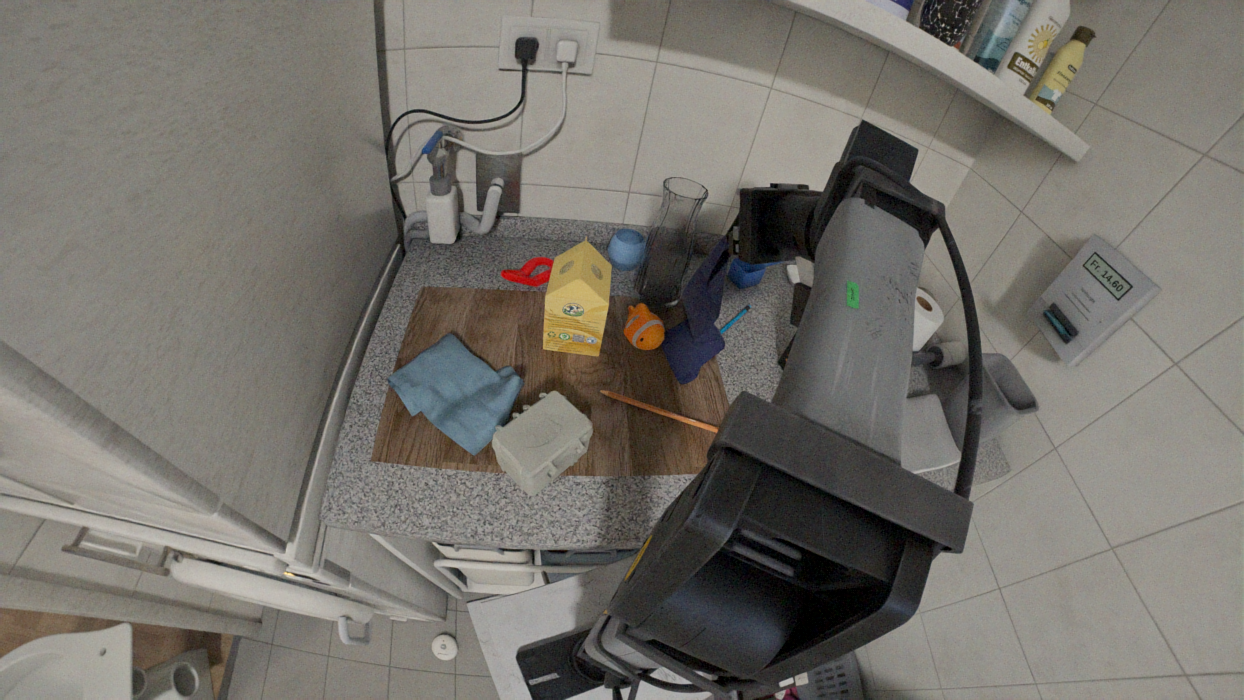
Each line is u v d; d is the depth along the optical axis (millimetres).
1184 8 258
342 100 401
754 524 112
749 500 115
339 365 498
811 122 651
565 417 462
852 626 103
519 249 745
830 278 181
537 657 401
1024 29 387
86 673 375
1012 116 410
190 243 208
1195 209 292
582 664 369
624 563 514
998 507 604
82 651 394
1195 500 279
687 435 546
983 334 698
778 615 140
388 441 459
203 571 422
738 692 935
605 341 632
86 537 342
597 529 442
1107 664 329
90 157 121
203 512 218
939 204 202
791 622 138
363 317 588
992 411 511
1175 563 286
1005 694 464
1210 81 252
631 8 498
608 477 489
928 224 204
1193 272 300
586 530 439
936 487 108
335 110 391
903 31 338
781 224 364
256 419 303
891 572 102
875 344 155
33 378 102
